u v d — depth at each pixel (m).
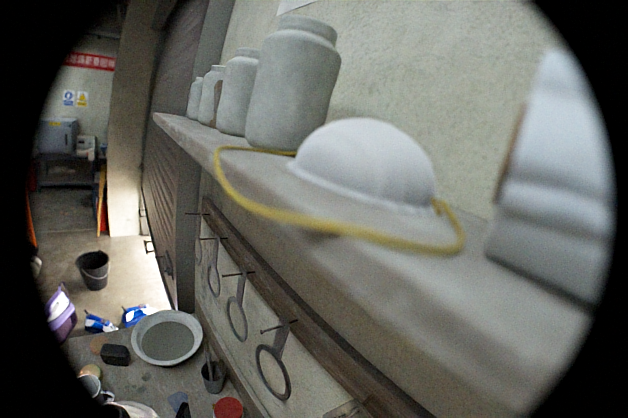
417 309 0.067
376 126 0.163
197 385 0.655
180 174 0.789
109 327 1.303
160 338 0.729
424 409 0.250
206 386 0.628
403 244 0.083
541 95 0.060
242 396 0.647
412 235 0.105
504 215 0.077
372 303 0.079
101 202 2.327
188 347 0.740
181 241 0.882
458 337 0.058
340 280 0.090
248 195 0.141
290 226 0.111
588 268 0.057
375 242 0.087
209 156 0.192
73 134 2.856
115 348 0.586
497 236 0.085
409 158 0.149
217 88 0.373
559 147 0.057
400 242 0.083
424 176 0.152
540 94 0.061
